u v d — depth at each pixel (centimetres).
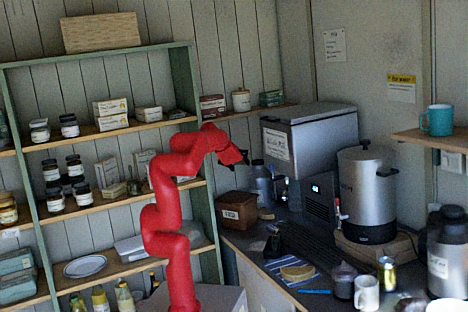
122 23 192.7
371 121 200.5
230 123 254.1
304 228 218.5
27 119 210.7
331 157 201.9
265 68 257.2
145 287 249.6
